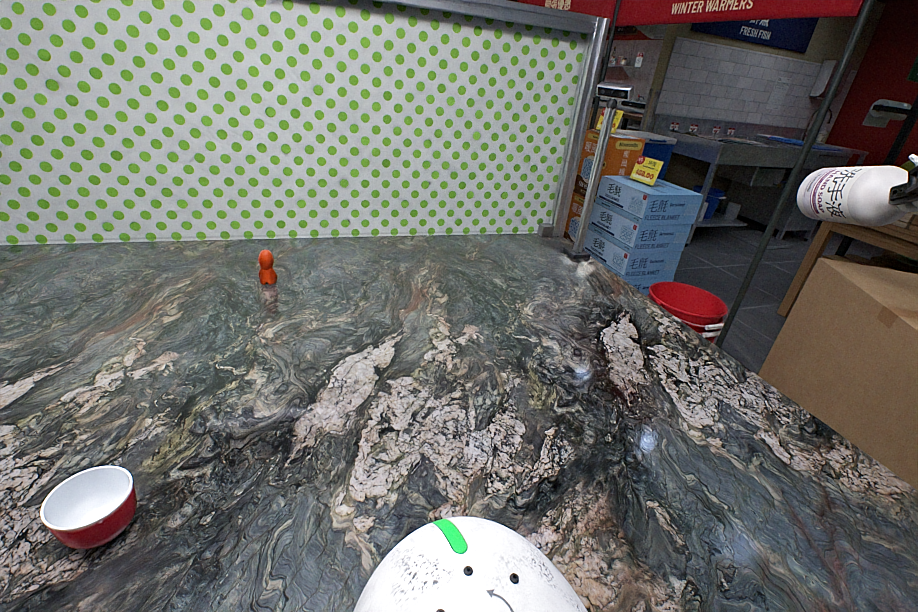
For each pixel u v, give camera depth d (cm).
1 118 89.0
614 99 111.2
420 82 112.3
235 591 41.8
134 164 100.8
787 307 278.1
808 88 449.5
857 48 447.4
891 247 226.3
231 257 106.3
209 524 47.3
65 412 58.7
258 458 55.7
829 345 130.8
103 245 105.0
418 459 58.3
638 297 110.2
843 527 55.4
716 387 79.6
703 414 72.5
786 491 59.8
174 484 51.1
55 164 95.9
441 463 58.1
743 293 145.2
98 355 69.7
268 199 114.1
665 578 47.4
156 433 57.3
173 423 59.1
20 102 88.9
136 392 63.4
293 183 114.2
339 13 99.6
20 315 76.8
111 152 98.3
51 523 41.6
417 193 126.4
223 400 64.0
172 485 51.0
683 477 60.2
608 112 112.4
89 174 98.9
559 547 49.3
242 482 52.4
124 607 39.5
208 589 41.7
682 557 49.7
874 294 119.5
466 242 131.7
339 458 57.1
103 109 94.1
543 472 58.6
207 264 101.8
